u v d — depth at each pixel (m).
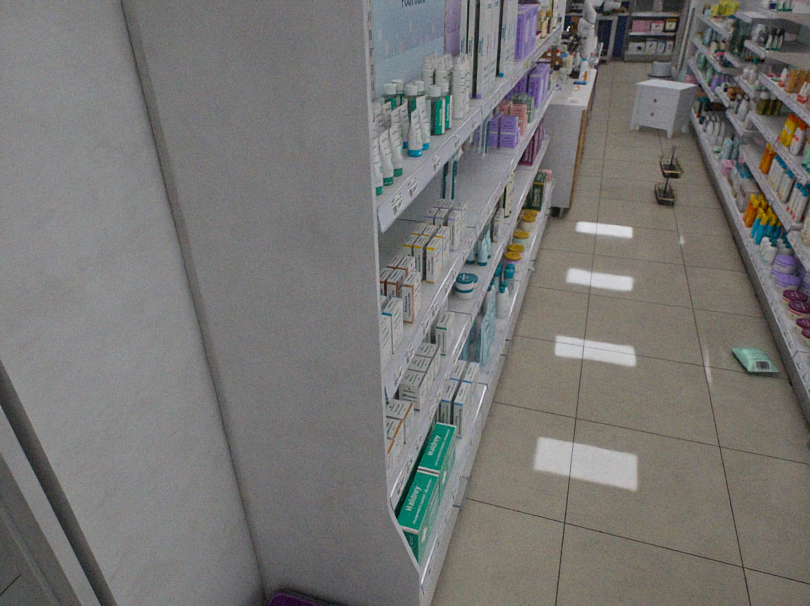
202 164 1.034
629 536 2.068
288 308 1.141
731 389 2.765
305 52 0.870
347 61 0.856
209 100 0.964
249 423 1.365
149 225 1.085
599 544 2.042
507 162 2.573
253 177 1.013
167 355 1.190
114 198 0.996
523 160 3.664
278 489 1.462
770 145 4.003
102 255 0.989
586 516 2.146
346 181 0.957
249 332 1.211
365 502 1.373
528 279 3.555
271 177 1.001
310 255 1.058
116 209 1.003
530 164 3.663
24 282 0.857
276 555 1.626
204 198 1.072
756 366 2.842
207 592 1.477
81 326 0.969
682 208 4.794
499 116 2.537
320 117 0.915
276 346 1.206
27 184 0.838
